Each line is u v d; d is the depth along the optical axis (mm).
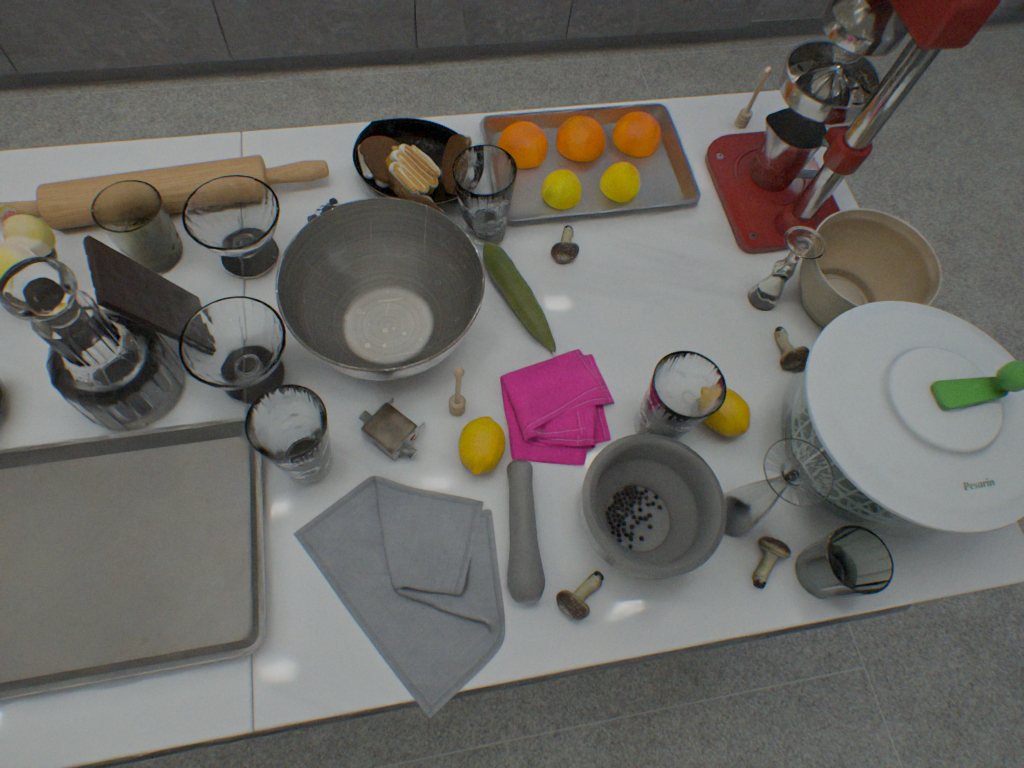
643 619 747
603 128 1065
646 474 779
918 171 2237
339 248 872
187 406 821
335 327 869
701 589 766
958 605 1622
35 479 770
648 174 1030
